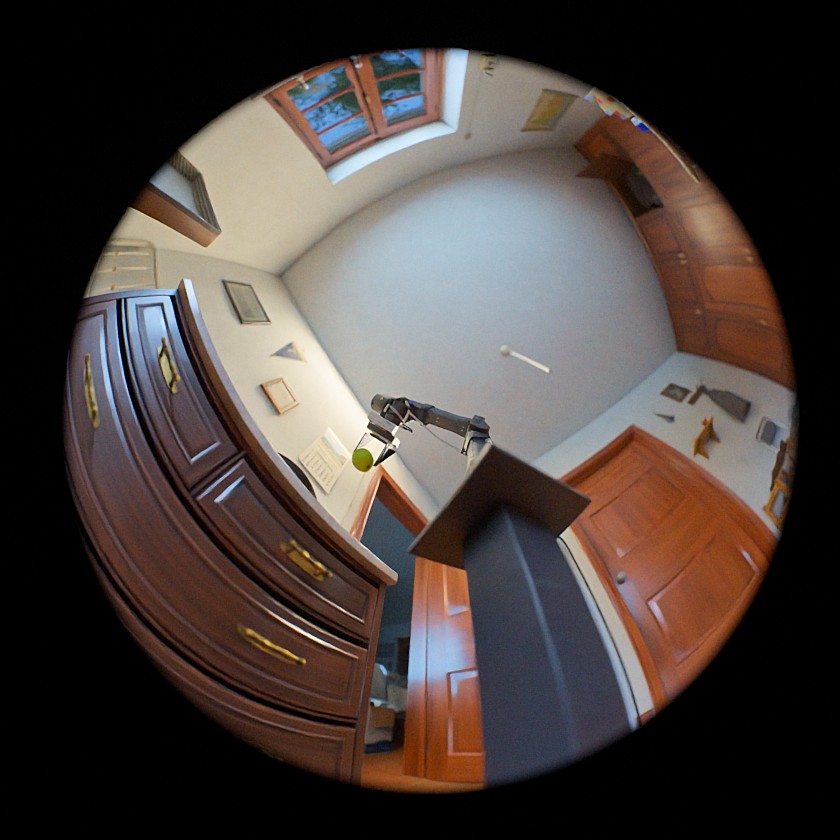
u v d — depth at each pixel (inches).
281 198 29.72
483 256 62.29
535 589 6.39
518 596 6.69
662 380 64.45
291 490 13.99
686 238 24.18
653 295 60.00
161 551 3.63
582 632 4.67
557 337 70.81
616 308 64.91
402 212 56.53
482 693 4.10
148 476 4.58
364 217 56.74
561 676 2.84
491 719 2.71
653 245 44.59
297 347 56.26
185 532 5.55
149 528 3.54
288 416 41.96
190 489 7.12
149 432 5.45
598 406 79.07
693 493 30.02
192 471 7.58
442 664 29.07
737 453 19.19
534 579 6.90
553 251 59.72
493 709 3.12
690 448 36.81
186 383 8.78
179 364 8.37
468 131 28.85
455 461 87.11
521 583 7.02
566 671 3.01
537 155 41.67
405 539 102.14
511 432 83.03
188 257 20.71
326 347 72.88
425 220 57.83
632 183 28.68
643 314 64.09
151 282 11.72
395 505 69.54
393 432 25.23
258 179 18.82
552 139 31.12
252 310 41.65
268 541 10.27
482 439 23.67
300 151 18.25
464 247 61.36
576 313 67.30
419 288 66.61
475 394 78.39
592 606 8.02
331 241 59.51
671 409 51.94
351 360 74.58
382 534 101.28
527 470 10.98
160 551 3.58
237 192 17.93
